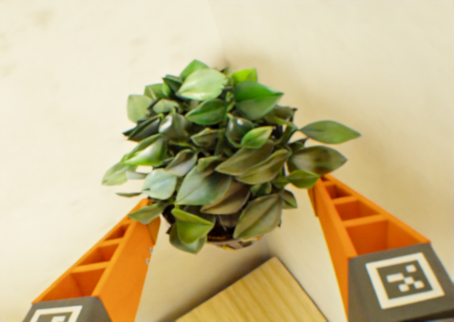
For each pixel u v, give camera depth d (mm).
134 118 124
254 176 107
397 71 105
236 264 421
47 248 291
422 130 110
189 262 380
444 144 102
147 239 143
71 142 237
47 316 99
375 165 153
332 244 100
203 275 408
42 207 263
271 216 125
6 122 209
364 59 118
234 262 417
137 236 134
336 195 115
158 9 196
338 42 126
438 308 56
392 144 132
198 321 396
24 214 260
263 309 376
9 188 241
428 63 89
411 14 82
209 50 227
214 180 116
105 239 132
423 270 65
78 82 210
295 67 168
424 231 139
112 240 129
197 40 219
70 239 294
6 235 266
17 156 228
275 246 393
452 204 112
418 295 61
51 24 180
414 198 135
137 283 126
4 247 272
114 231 136
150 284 379
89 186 267
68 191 262
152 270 364
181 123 104
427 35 82
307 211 262
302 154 112
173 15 201
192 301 437
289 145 119
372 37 106
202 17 208
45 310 102
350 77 133
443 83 87
